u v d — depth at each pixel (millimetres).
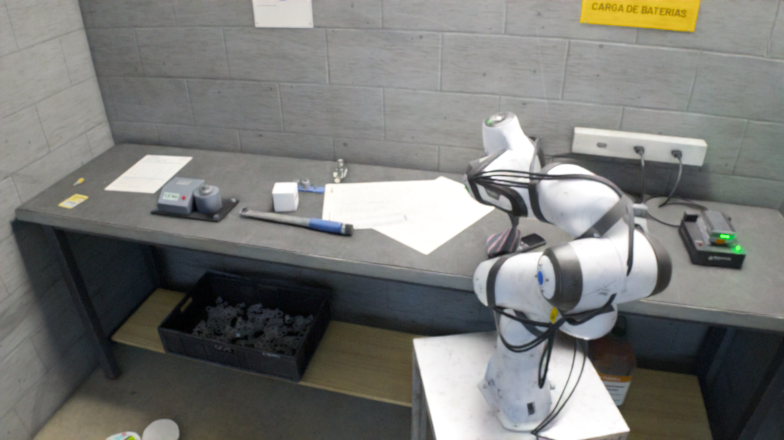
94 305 2282
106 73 2111
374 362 2083
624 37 1549
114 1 1931
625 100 1643
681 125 1632
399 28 1719
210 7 1848
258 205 1751
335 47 1809
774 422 1544
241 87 1984
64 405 2129
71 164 2066
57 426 2033
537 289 989
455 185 1840
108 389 2212
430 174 1917
